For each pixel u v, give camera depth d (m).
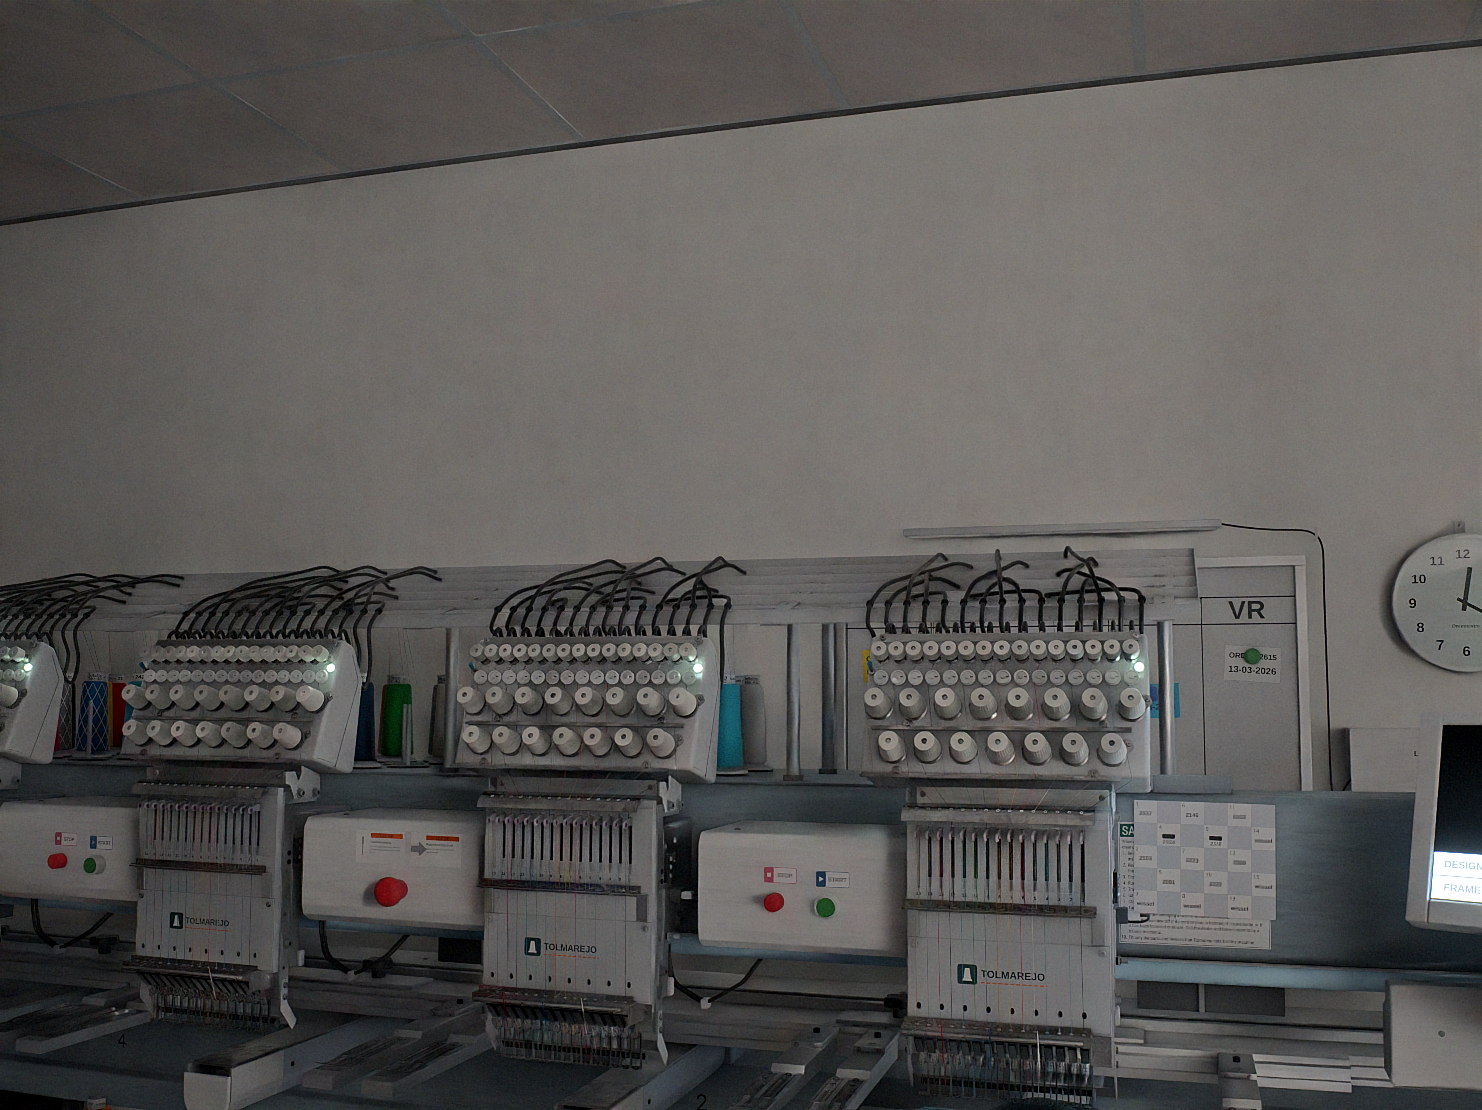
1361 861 1.378
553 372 3.097
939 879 1.323
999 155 2.842
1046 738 1.335
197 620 1.785
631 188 3.085
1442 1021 1.270
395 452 3.198
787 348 2.938
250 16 2.511
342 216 3.308
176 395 3.403
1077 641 1.343
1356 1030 1.505
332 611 1.719
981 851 1.313
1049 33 2.567
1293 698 2.560
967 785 1.387
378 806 1.715
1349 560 2.565
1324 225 2.637
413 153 3.160
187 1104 1.521
